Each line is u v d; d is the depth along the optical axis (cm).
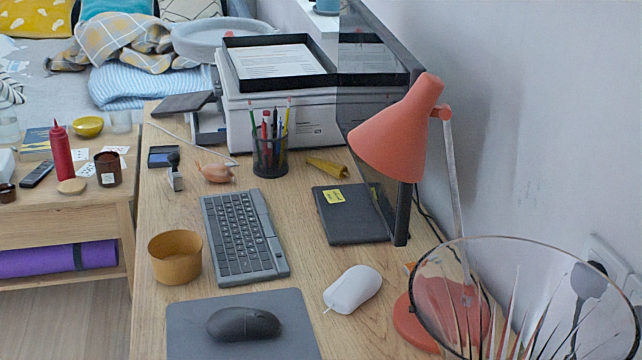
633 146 67.6
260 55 160.2
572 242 80.2
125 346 190.6
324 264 109.2
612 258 71.3
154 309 97.9
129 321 200.3
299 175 137.3
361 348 91.7
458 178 112.7
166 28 272.3
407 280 105.9
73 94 252.6
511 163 93.6
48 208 186.5
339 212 121.7
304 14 200.8
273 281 104.8
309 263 109.4
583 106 75.5
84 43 264.7
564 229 81.7
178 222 119.7
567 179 80.0
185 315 96.3
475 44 101.6
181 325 94.4
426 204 129.3
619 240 71.2
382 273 107.4
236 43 166.1
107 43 261.8
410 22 129.0
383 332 94.7
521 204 91.8
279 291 101.9
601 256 73.2
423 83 76.4
